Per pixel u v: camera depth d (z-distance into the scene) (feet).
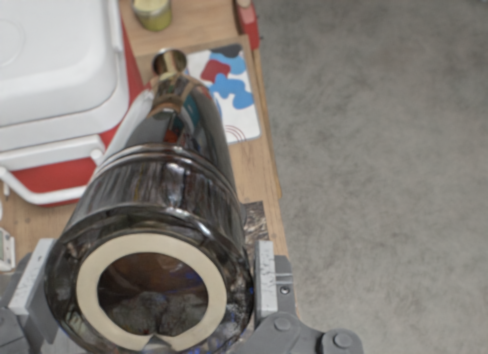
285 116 5.847
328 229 5.466
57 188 2.319
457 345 5.038
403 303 5.193
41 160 1.989
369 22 6.029
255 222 2.393
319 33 6.065
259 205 2.411
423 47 5.873
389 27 5.984
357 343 0.396
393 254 5.326
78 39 1.622
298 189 5.614
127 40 2.238
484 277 5.170
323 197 5.560
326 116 5.792
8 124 1.772
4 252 2.405
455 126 5.597
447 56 5.813
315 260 5.399
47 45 1.629
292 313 0.440
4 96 1.637
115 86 1.763
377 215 5.446
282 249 2.352
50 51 1.622
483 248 5.242
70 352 2.278
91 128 1.864
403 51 5.888
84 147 1.943
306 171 5.655
